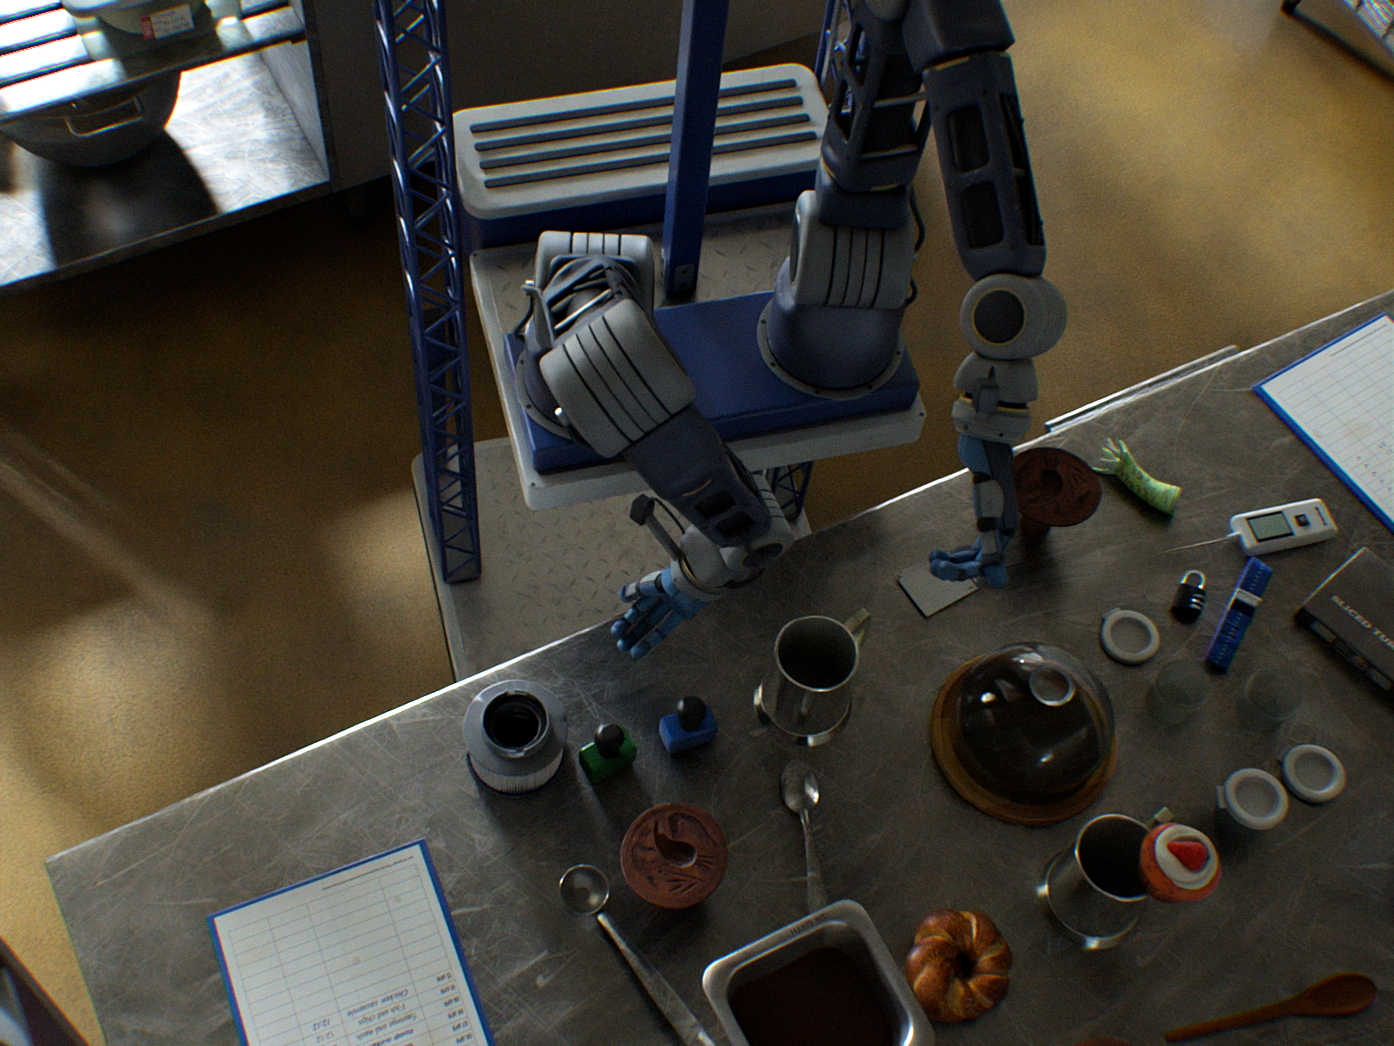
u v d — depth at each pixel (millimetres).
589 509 2834
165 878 1807
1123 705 1968
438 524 2598
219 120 3174
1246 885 1872
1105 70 3646
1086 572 2051
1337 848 1899
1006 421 1489
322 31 2845
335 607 2924
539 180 2022
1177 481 2122
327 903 1798
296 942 1777
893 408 1965
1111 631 2011
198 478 3033
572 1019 1759
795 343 1884
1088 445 2141
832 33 2052
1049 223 3432
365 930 1786
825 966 1754
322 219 3331
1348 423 2173
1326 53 3704
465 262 3301
